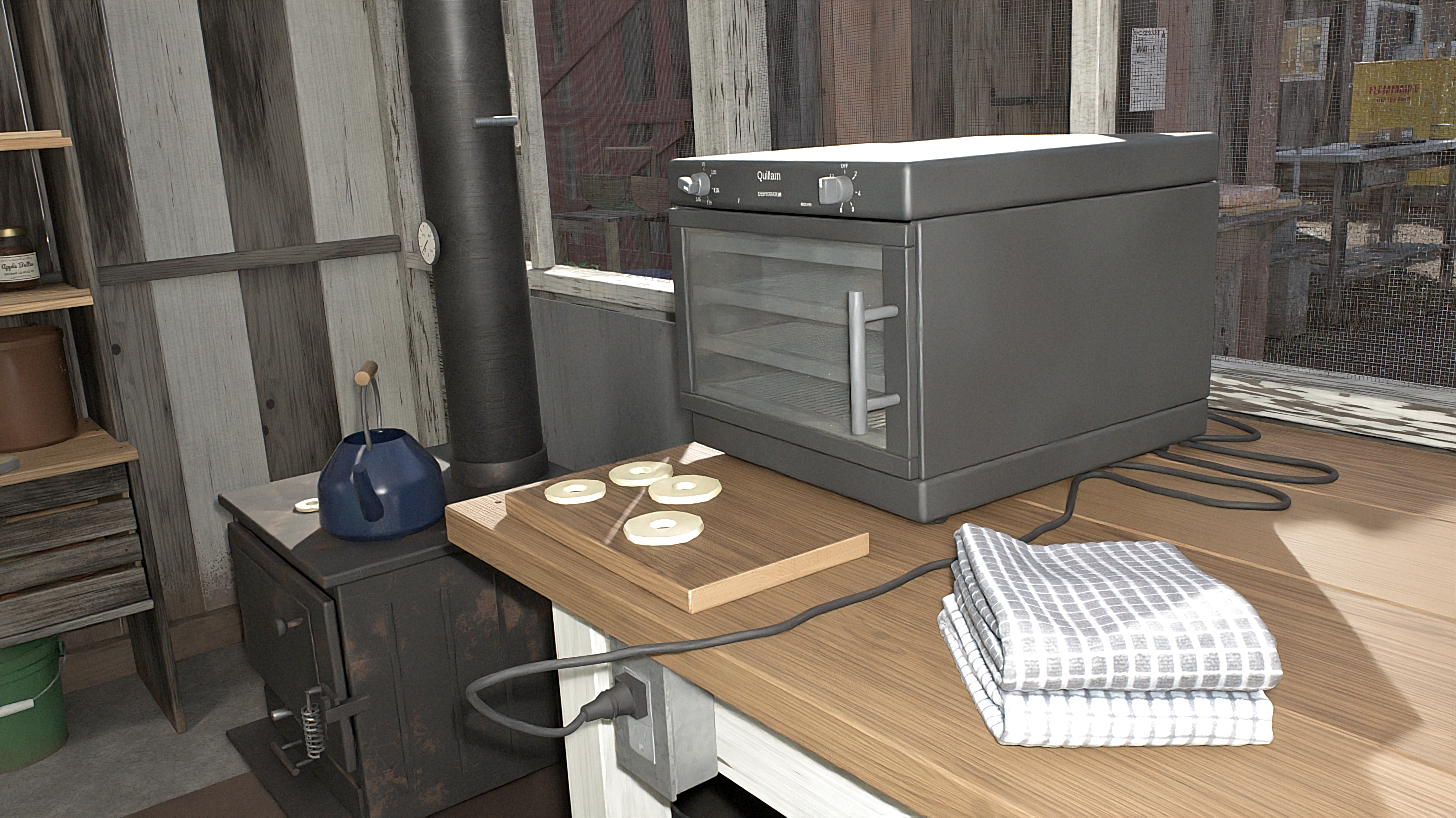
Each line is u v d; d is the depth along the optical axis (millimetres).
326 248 2879
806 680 731
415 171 2966
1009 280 956
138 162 2633
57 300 2272
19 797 2269
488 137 1828
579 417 2355
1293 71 16410
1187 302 1097
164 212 2682
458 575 1735
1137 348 1067
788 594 862
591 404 2307
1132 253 1039
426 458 1769
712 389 1175
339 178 2910
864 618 815
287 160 2828
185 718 2480
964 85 3114
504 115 1849
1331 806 577
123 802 2232
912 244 893
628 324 2144
